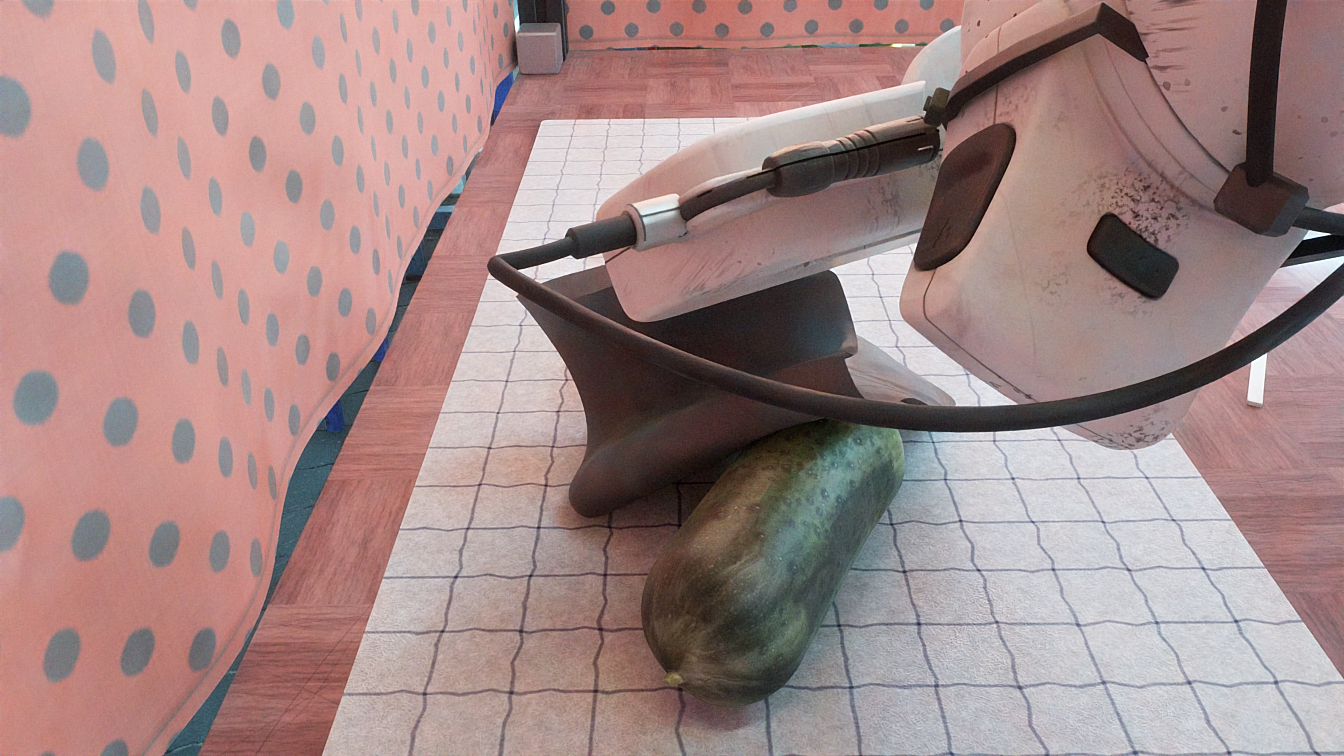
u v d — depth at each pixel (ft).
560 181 2.320
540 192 2.266
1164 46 0.620
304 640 1.166
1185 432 1.487
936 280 0.687
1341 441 1.463
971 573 1.229
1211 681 1.086
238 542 1.150
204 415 1.076
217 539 1.100
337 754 1.022
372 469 1.437
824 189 0.813
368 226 1.669
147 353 0.965
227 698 1.097
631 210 0.778
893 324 1.744
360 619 1.193
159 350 0.985
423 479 1.398
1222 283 0.715
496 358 1.666
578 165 2.405
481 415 1.528
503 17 3.005
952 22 3.294
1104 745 1.020
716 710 1.062
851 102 0.841
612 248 0.776
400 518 1.346
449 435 1.485
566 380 1.607
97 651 0.932
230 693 1.103
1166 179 0.681
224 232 1.220
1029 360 0.687
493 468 1.417
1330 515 1.327
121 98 0.932
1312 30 0.562
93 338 0.891
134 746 0.993
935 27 3.305
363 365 1.665
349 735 1.041
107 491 0.924
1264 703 1.061
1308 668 1.099
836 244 0.826
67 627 0.892
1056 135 0.667
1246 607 1.176
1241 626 1.151
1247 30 0.587
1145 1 0.621
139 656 0.988
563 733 1.040
